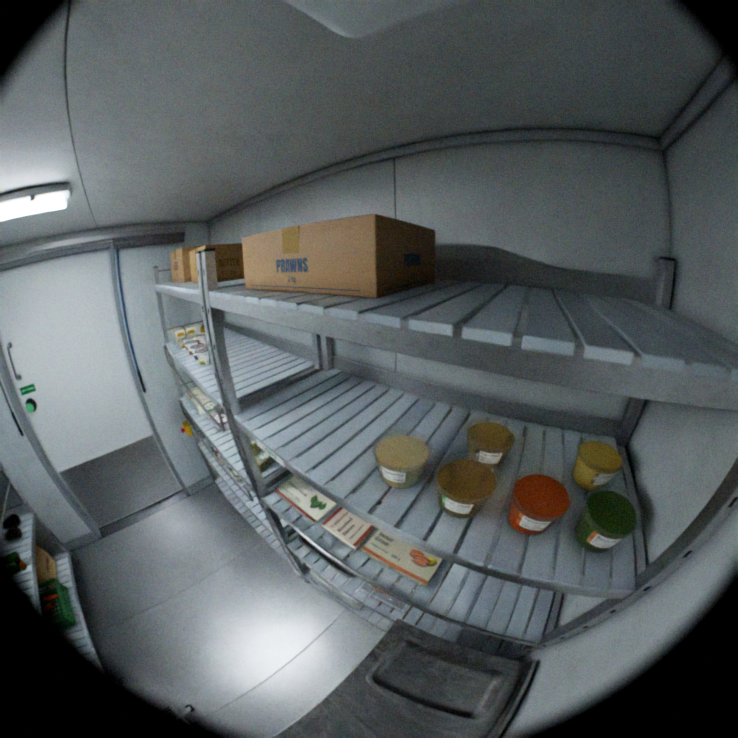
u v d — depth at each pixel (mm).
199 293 608
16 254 422
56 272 726
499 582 405
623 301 372
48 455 603
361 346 898
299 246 424
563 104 298
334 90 355
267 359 1071
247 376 894
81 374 905
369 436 589
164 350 1221
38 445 540
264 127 463
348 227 363
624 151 320
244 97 328
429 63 273
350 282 383
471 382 686
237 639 510
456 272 635
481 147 526
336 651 554
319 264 407
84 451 854
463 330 219
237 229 1267
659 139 239
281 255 454
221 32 157
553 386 548
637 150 298
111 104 186
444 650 261
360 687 179
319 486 444
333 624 717
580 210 432
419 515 361
